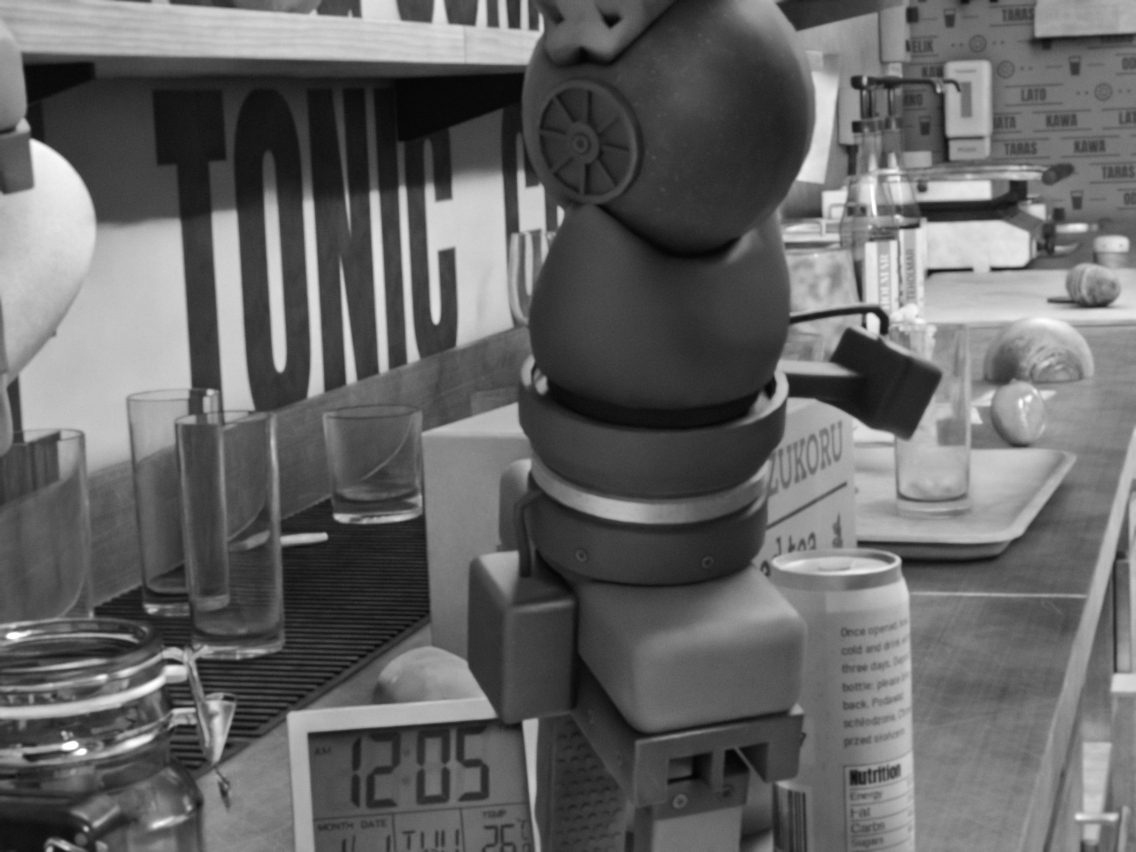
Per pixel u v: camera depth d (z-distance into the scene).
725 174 0.541
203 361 1.850
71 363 1.639
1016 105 5.737
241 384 1.921
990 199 4.215
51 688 0.811
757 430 0.578
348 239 2.157
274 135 1.991
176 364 1.803
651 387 0.564
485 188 2.556
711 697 0.575
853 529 1.508
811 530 1.427
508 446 1.334
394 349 2.274
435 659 1.203
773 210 0.566
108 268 1.694
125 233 1.721
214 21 1.303
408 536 1.827
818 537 1.440
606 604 0.585
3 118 0.626
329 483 2.070
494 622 0.602
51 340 1.612
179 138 1.811
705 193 0.543
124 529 1.686
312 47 1.443
